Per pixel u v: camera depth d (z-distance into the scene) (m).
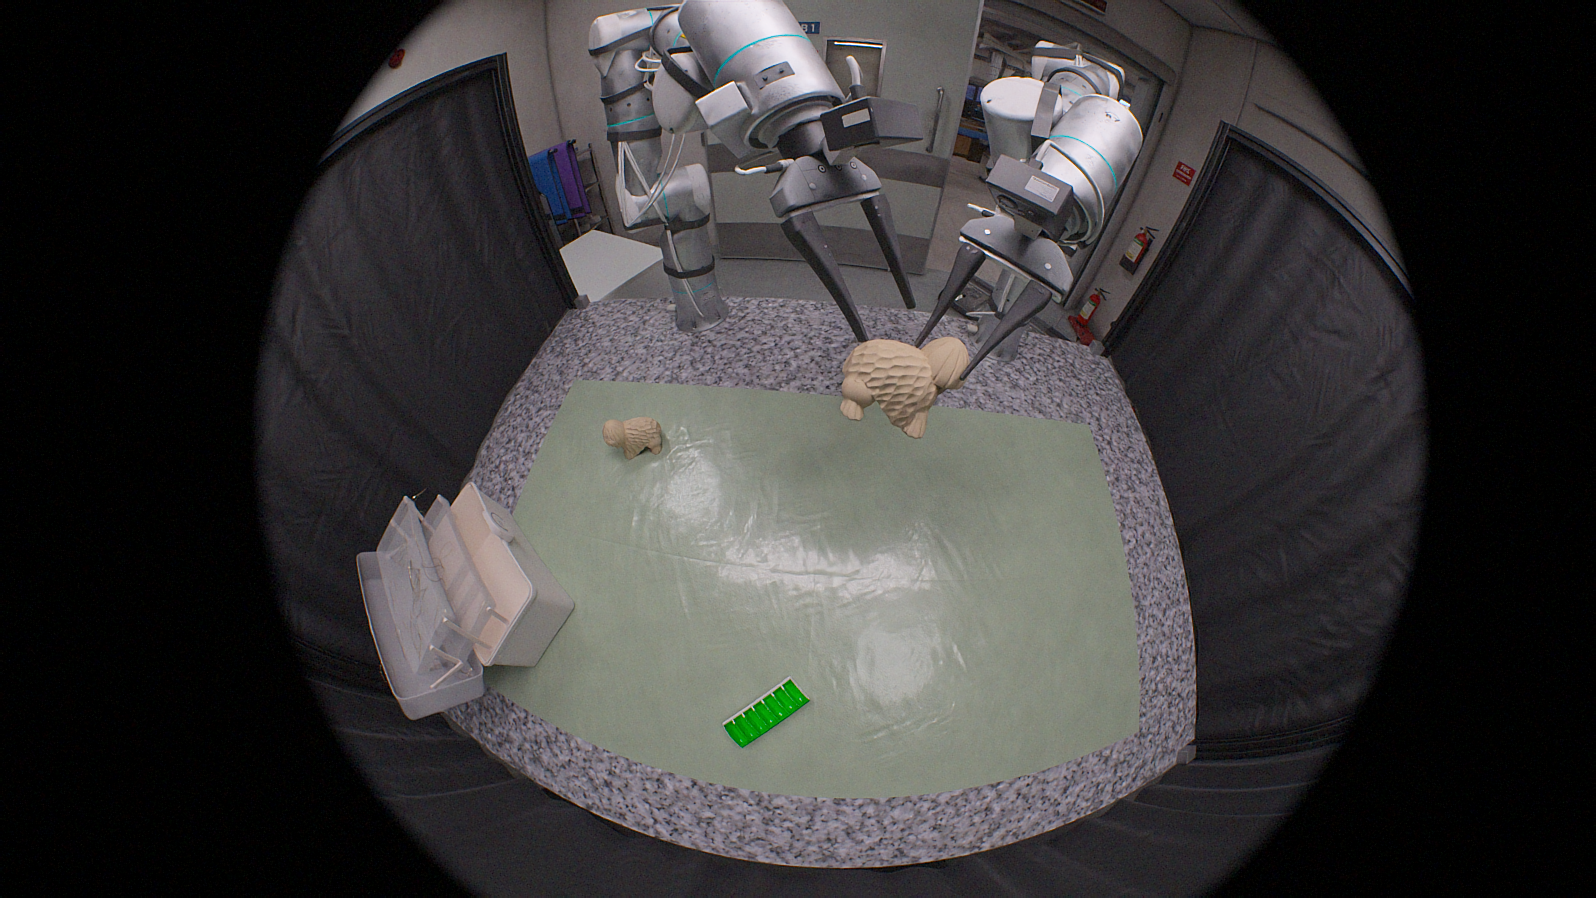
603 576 0.517
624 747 0.355
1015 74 2.913
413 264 0.293
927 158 1.744
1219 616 0.424
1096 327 2.305
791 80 0.172
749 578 0.552
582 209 1.572
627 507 0.596
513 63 0.585
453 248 0.396
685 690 0.434
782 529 0.605
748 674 0.464
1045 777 0.355
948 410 0.782
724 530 0.594
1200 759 0.253
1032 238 0.257
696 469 0.655
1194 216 0.486
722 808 0.323
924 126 1.561
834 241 2.346
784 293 2.258
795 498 0.640
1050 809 0.310
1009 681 0.469
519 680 0.366
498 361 0.658
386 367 0.283
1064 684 0.458
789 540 0.595
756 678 0.462
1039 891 0.131
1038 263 0.263
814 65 0.173
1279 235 0.240
